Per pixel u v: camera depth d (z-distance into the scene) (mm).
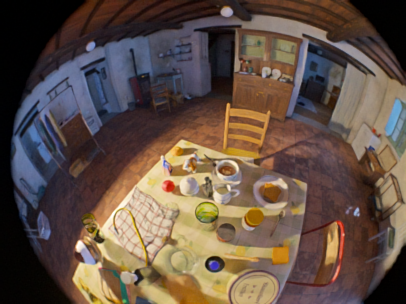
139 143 2075
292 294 557
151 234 438
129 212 490
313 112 3240
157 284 285
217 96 3584
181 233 456
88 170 1594
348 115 1935
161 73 3340
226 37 4284
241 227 476
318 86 3706
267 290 224
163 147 1981
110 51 1791
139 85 2871
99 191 1337
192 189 527
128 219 470
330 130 2534
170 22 1809
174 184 586
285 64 1812
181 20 1791
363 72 966
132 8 546
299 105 3496
